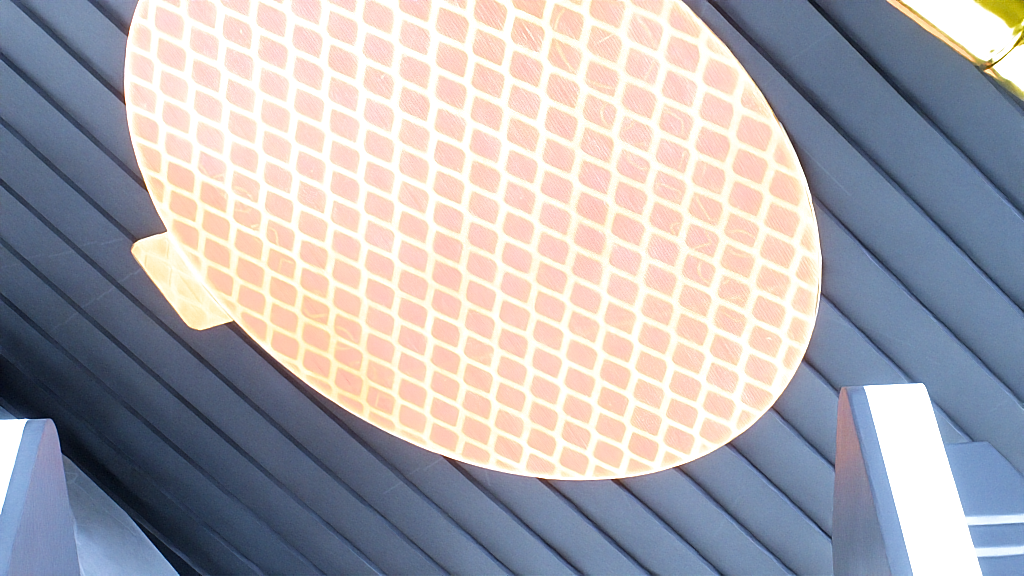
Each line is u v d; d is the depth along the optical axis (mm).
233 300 263
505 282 248
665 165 231
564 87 229
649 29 221
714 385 248
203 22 238
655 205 235
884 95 218
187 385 277
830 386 244
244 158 249
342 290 257
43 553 187
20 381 285
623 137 231
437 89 234
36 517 185
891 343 238
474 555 279
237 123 246
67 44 248
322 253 254
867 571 188
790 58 220
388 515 280
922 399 196
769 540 262
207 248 259
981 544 186
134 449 288
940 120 219
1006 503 190
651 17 221
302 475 279
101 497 282
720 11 219
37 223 266
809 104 222
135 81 247
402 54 233
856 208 229
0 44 251
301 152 246
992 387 237
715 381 248
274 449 278
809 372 243
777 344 242
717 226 234
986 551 185
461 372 259
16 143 259
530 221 242
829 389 244
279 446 277
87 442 288
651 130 229
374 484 276
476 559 279
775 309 239
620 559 271
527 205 240
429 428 266
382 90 237
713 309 241
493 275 248
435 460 270
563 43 226
